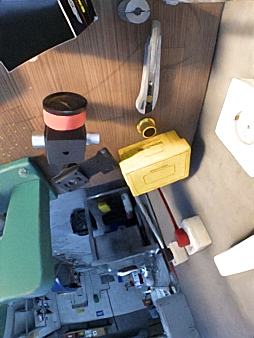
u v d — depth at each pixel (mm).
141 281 3565
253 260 174
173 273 1057
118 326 5141
